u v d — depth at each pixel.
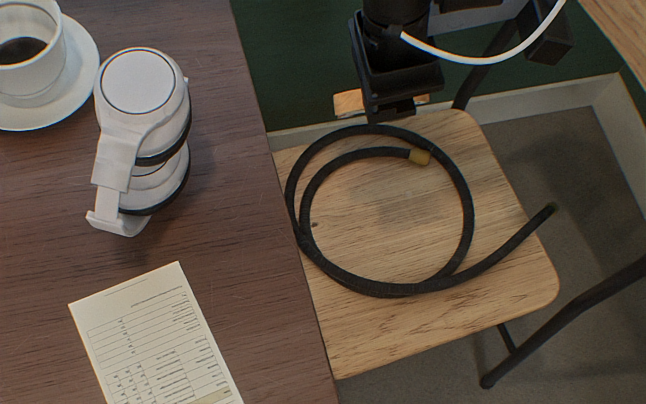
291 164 0.922
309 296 0.551
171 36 0.635
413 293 0.837
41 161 0.585
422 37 0.564
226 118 0.606
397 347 0.838
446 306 0.859
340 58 1.187
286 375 0.528
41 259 0.554
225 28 0.640
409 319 0.851
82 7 0.643
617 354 1.327
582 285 1.374
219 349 0.533
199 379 0.524
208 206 0.576
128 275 0.552
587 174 1.464
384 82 0.579
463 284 0.870
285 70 1.185
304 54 1.156
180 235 0.566
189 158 0.545
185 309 0.543
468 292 0.867
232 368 0.529
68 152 0.589
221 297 0.548
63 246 0.559
